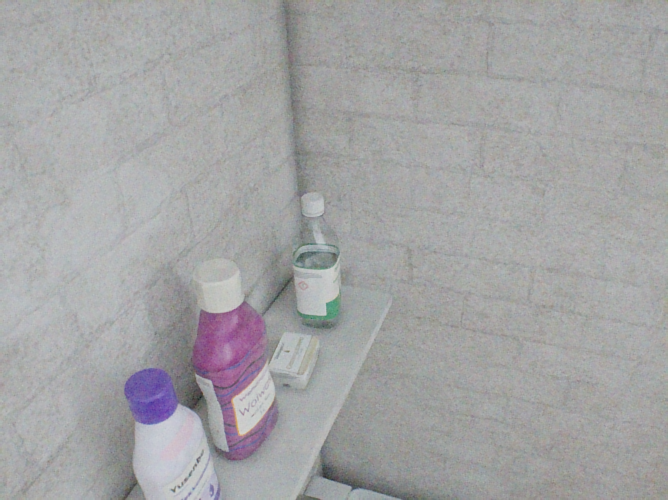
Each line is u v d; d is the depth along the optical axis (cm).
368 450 139.6
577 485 119.9
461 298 105.0
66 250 53.4
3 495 49.4
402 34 83.5
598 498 119.7
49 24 46.5
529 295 99.2
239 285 62.2
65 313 54.5
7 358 48.2
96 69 53.0
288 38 90.4
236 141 81.2
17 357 49.3
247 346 65.4
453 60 82.8
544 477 122.2
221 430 68.8
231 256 85.5
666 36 70.0
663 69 72.3
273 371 82.2
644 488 113.2
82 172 53.8
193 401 81.2
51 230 51.2
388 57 86.2
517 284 99.0
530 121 83.3
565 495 122.9
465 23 79.2
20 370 49.8
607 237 88.1
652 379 98.5
